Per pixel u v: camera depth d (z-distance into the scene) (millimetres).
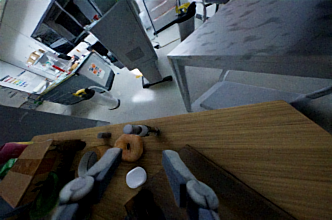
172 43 2119
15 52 3372
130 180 178
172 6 2365
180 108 1113
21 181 239
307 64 138
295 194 98
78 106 2849
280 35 163
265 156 122
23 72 4082
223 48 210
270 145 124
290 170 107
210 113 182
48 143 289
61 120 1027
